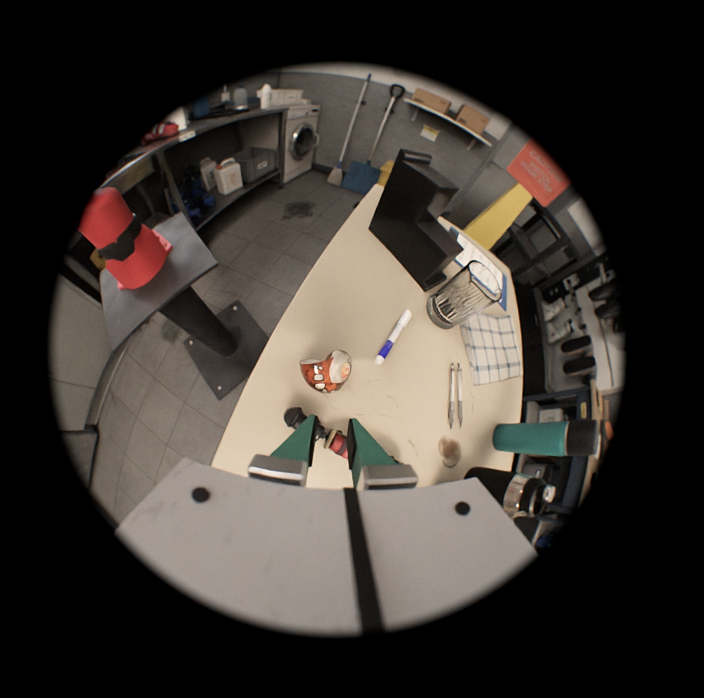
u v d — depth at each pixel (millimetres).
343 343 336
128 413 727
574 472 441
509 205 491
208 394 898
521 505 152
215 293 1068
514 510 160
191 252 349
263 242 1252
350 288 373
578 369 687
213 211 1005
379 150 1305
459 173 1173
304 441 94
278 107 701
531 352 1273
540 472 712
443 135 898
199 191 898
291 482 63
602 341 621
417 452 302
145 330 895
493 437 335
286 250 1264
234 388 940
